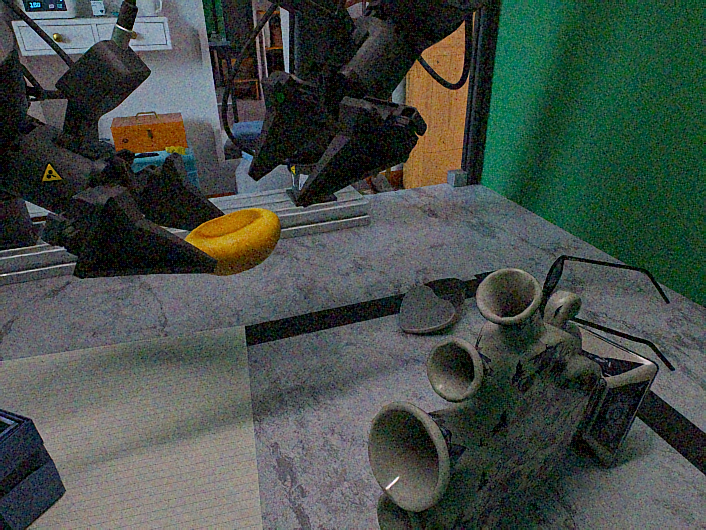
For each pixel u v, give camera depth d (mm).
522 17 796
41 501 369
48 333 575
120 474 402
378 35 374
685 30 558
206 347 545
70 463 413
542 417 307
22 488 352
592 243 743
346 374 503
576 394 330
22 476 351
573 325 321
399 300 622
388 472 271
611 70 658
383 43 375
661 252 637
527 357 269
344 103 341
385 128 341
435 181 3052
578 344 332
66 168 339
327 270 693
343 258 724
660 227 632
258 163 415
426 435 291
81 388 492
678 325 566
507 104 869
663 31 582
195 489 389
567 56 724
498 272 270
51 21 1998
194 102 2557
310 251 745
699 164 570
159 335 567
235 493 385
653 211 637
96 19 2043
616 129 667
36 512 367
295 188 804
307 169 779
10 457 338
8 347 553
